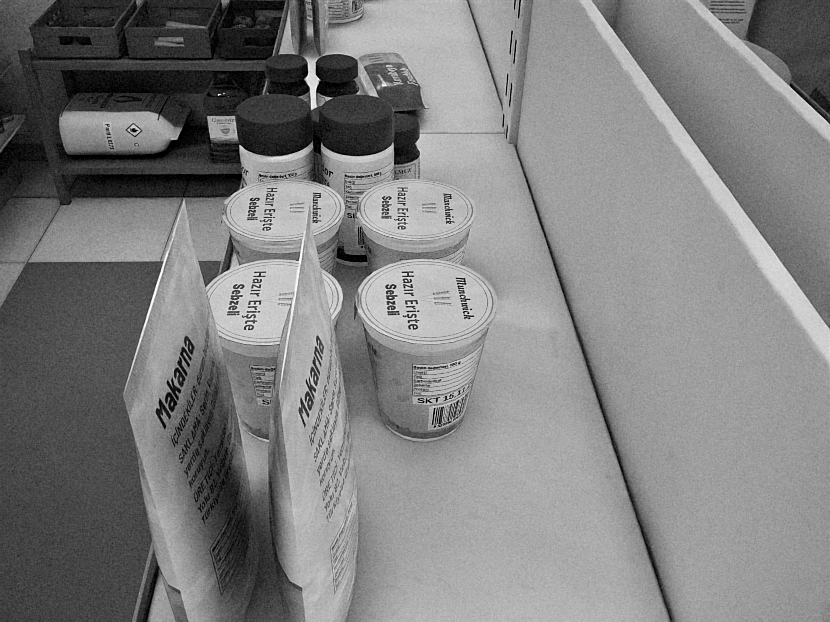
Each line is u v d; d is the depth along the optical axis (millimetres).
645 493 509
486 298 525
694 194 427
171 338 338
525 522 512
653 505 495
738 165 573
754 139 549
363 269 730
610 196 576
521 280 722
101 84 3170
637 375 522
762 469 356
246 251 593
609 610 464
